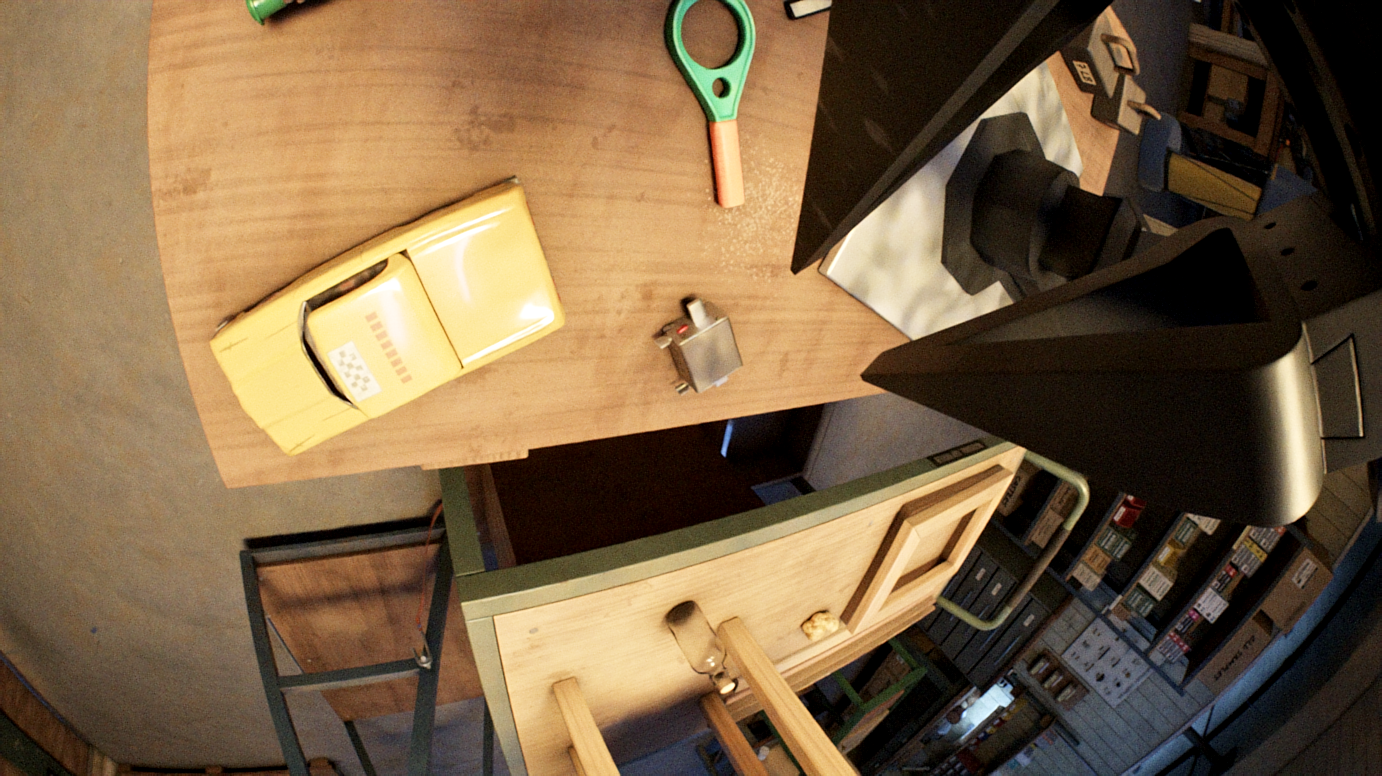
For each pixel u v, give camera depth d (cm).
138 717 89.0
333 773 146.3
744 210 36.2
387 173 23.5
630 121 28.9
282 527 99.1
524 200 24.8
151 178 15.6
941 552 88.0
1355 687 83.3
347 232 23.9
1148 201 267.9
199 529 85.9
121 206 50.2
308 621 103.3
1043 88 43.4
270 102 18.0
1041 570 89.0
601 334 35.9
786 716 46.9
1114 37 37.2
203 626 95.5
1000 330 7.6
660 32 26.6
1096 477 5.3
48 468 53.7
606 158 29.5
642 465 83.5
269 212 20.8
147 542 77.6
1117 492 260.6
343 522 108.0
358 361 21.8
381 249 21.7
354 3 17.7
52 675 60.9
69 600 63.9
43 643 57.7
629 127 29.1
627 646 50.2
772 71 31.2
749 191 35.6
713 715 65.4
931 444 239.9
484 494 94.0
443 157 24.7
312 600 101.3
